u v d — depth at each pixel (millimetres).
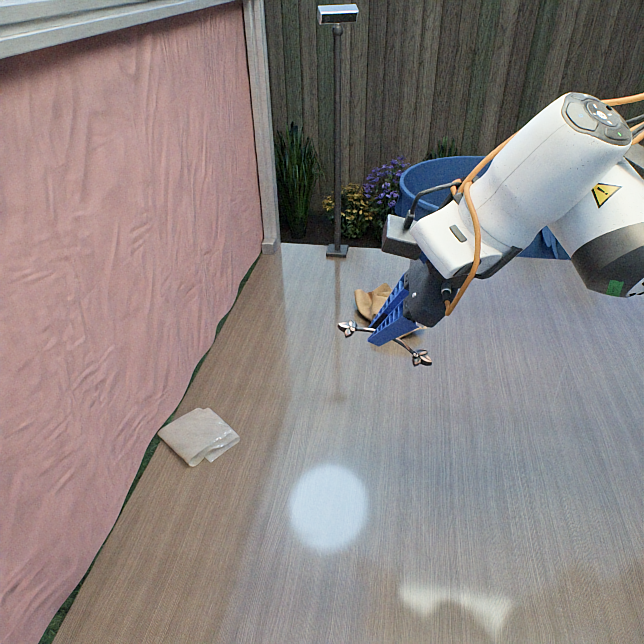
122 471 825
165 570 738
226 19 1116
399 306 633
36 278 591
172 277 953
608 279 495
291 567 738
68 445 669
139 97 788
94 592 714
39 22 510
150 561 749
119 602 702
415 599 698
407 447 914
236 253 1333
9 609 603
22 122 557
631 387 1029
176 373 990
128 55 749
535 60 2805
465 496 829
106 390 763
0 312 537
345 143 3234
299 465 886
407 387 1040
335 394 1027
